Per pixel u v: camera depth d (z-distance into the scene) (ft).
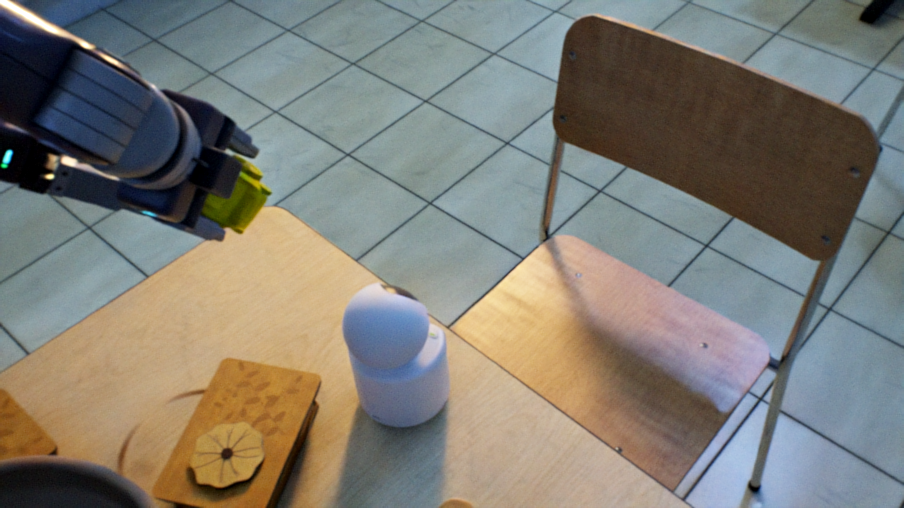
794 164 3.425
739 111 3.498
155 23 9.042
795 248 3.586
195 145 2.093
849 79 7.816
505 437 2.631
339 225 6.803
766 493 5.067
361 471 2.573
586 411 3.799
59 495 2.218
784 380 4.007
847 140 3.215
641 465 3.600
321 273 3.140
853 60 8.015
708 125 3.628
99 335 2.985
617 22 3.659
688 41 8.356
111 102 1.740
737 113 3.508
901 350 5.728
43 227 6.945
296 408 2.588
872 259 6.298
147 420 2.734
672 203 6.802
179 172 2.048
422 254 6.542
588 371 3.946
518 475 2.540
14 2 1.640
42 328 6.206
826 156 3.307
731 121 3.544
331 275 3.130
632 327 4.111
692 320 4.122
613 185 6.979
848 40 8.243
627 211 6.763
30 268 6.631
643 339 4.058
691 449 3.639
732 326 4.084
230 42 8.721
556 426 2.650
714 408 3.774
